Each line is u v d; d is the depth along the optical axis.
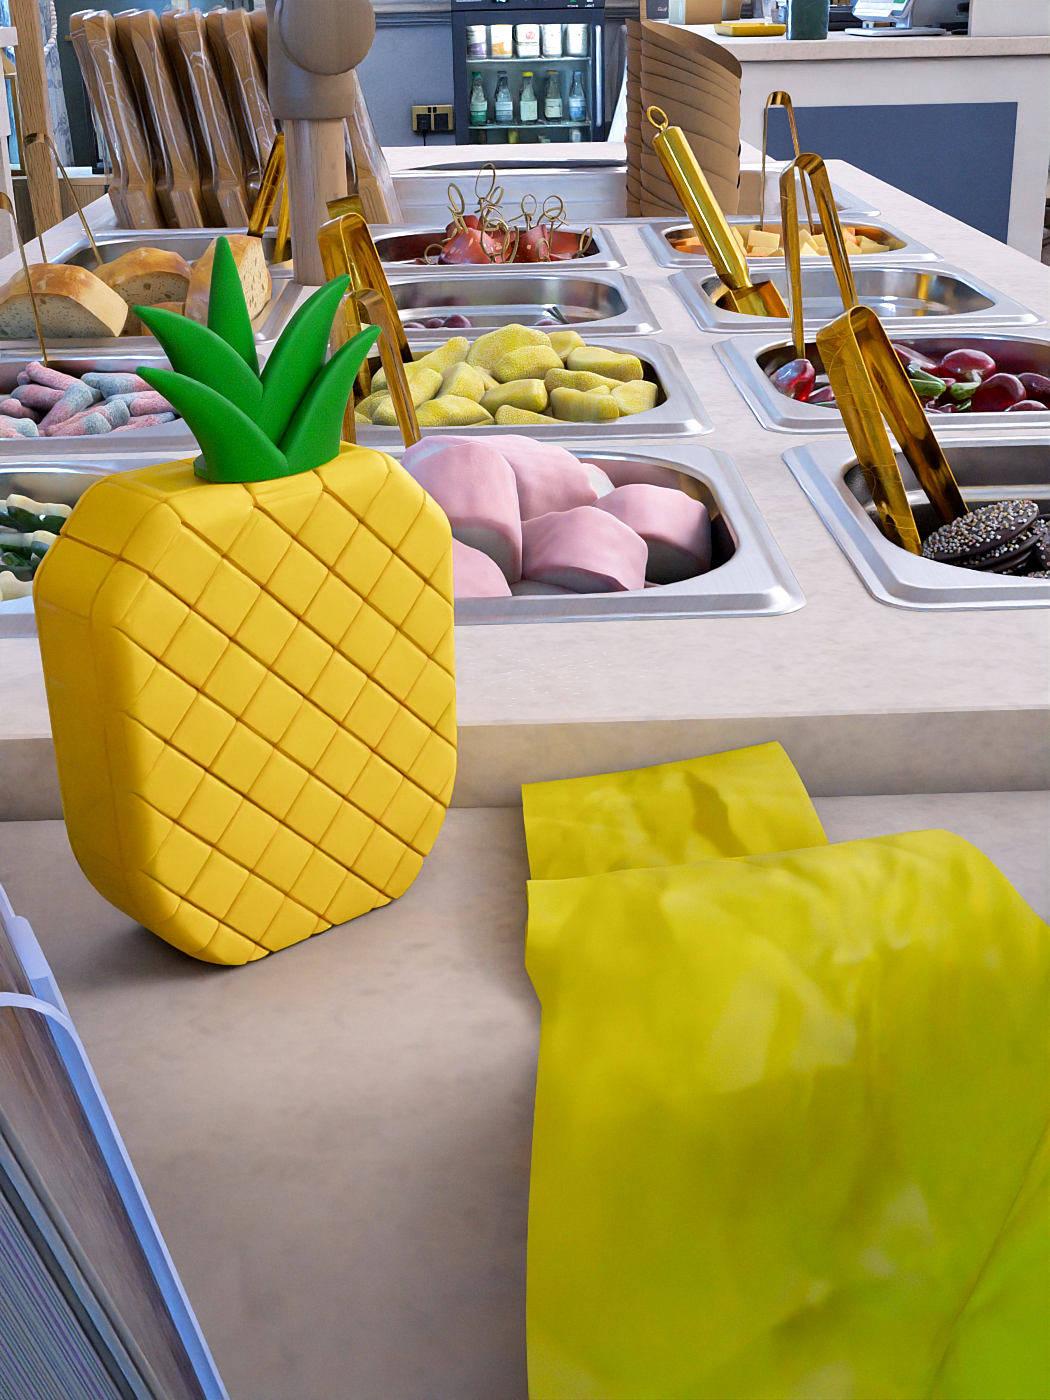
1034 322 0.836
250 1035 0.324
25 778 0.410
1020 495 0.628
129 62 1.241
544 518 0.529
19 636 0.467
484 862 0.384
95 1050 0.320
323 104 0.943
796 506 0.566
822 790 0.417
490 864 0.383
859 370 0.596
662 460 0.608
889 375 0.611
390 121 6.536
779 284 0.984
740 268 0.952
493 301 0.983
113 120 1.260
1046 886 0.369
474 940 0.354
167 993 0.338
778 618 0.470
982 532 0.575
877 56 2.879
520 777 0.413
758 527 0.542
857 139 2.934
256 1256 0.268
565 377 0.720
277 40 0.907
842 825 0.397
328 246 0.768
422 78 6.485
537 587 0.515
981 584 0.479
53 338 0.832
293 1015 0.330
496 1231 0.272
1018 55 2.896
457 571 0.490
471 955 0.348
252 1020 0.328
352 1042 0.321
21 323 0.839
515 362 0.734
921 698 0.417
